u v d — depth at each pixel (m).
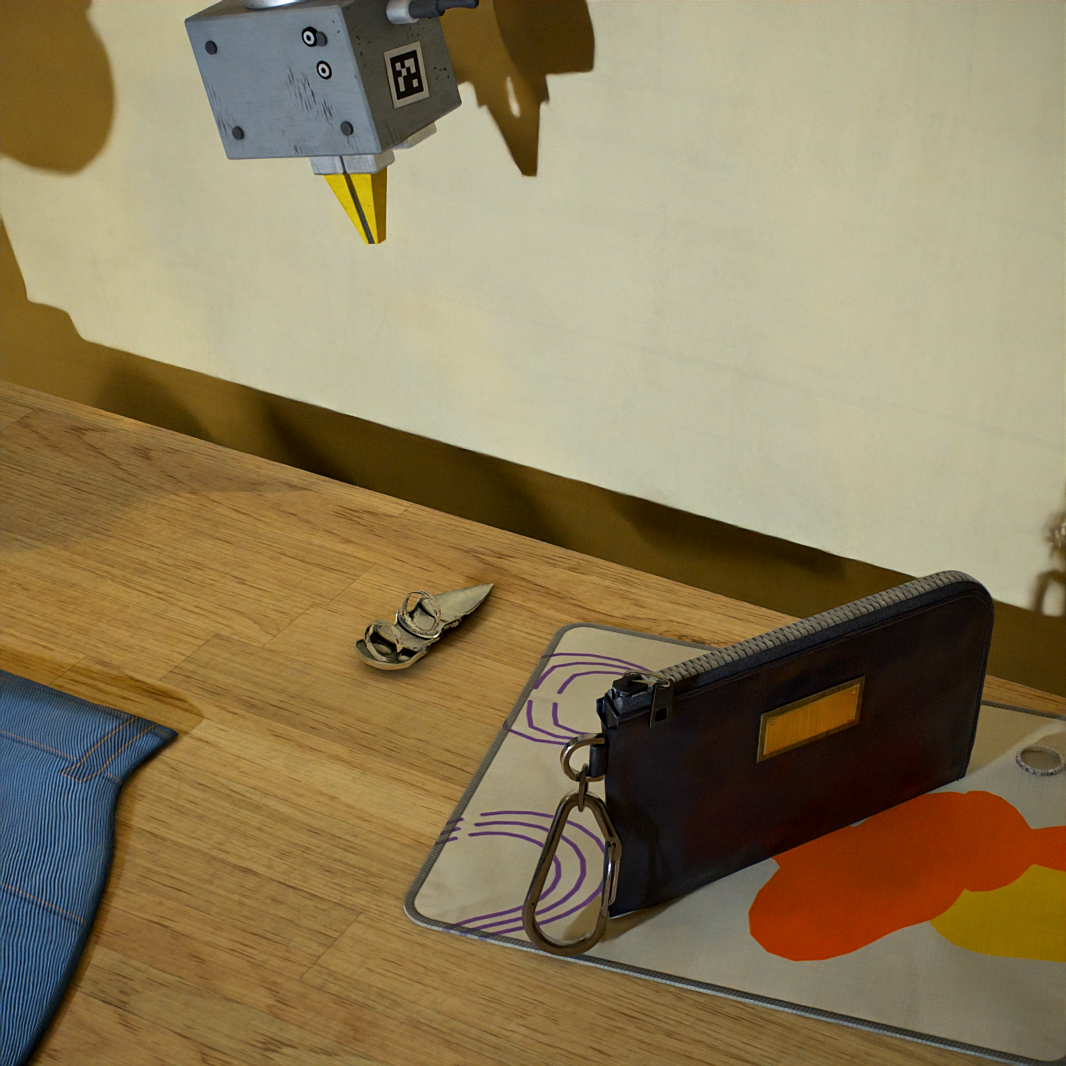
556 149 1.138
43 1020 0.822
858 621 0.881
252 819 0.931
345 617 1.065
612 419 1.194
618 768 0.843
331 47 0.961
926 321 1.084
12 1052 0.806
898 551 1.147
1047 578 1.114
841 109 1.056
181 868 0.903
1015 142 1.024
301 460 1.309
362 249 1.222
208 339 1.302
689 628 1.068
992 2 1.001
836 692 0.885
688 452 1.180
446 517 1.149
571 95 1.120
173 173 1.260
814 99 1.061
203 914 0.879
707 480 1.183
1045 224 1.034
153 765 0.960
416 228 1.199
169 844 0.915
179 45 1.220
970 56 1.016
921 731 0.929
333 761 0.968
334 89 0.972
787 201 1.090
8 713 0.977
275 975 0.851
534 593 1.089
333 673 1.025
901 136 1.048
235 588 1.083
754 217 1.102
